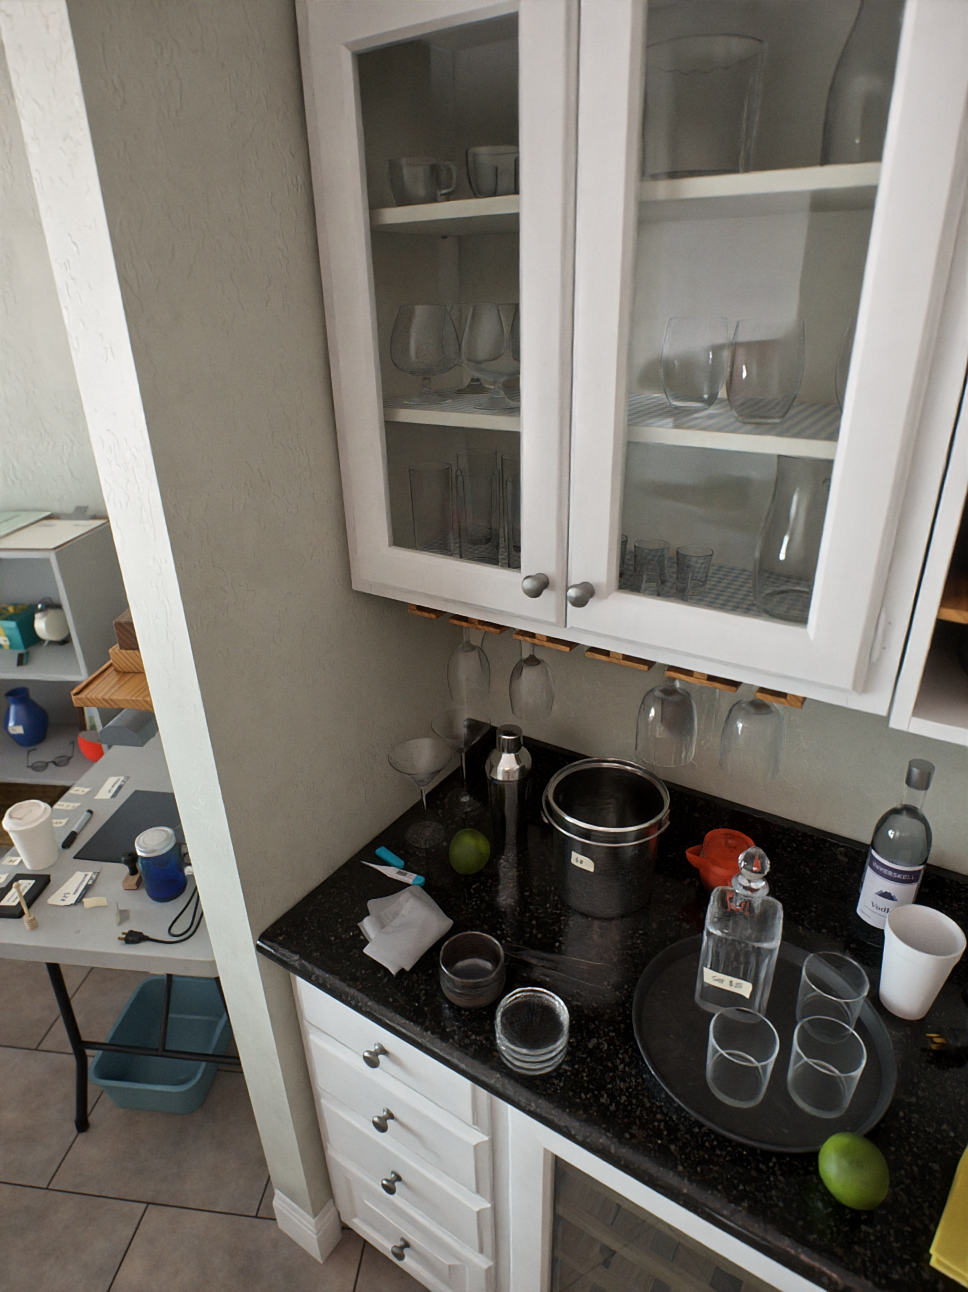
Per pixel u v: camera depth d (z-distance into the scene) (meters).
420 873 1.304
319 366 1.043
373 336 0.978
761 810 1.279
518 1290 1.181
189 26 0.785
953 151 0.589
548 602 0.968
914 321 0.646
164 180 0.802
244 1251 1.576
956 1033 0.963
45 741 2.580
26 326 2.140
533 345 0.850
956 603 0.726
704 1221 0.858
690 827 1.348
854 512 0.729
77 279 0.821
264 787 1.132
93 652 2.199
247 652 1.047
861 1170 0.777
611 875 1.155
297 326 0.996
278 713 1.123
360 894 1.262
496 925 1.193
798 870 1.258
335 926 1.199
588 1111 0.915
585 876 1.170
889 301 0.650
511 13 0.740
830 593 0.770
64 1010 1.680
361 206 0.913
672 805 1.352
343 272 0.955
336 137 0.889
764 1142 0.870
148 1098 1.824
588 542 0.904
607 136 0.726
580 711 1.416
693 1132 0.888
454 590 1.048
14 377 2.208
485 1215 1.177
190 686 1.001
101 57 0.720
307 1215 1.522
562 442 0.880
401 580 1.097
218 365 0.909
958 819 1.101
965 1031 0.966
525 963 1.112
